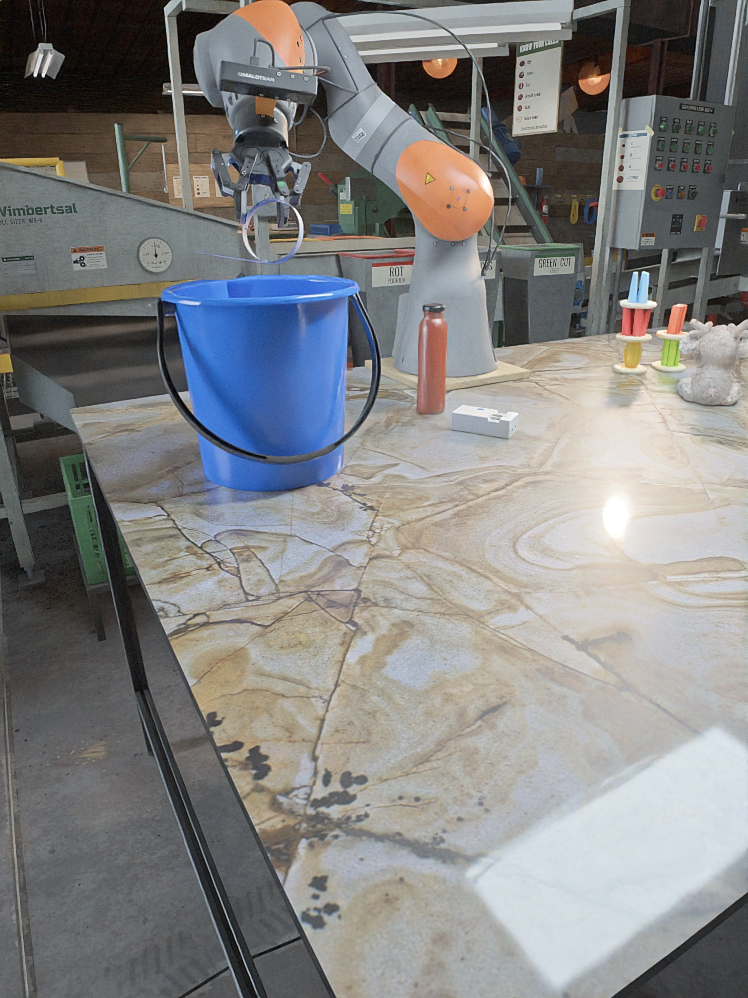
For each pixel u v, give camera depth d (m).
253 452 0.876
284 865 0.406
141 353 2.580
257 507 0.883
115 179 8.704
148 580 0.717
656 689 0.549
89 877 1.358
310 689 0.556
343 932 0.366
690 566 0.731
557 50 2.999
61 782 1.592
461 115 5.043
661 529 0.814
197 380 0.889
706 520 0.835
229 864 1.390
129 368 2.490
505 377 1.459
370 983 0.340
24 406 3.159
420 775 0.471
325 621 0.646
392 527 0.827
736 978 1.146
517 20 2.389
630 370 1.515
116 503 0.899
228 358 0.845
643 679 0.561
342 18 2.607
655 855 0.406
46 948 1.217
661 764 0.475
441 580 0.712
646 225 2.944
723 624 0.631
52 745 1.704
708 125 2.906
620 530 0.813
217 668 0.582
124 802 1.538
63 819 1.492
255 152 0.865
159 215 2.232
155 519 0.853
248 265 2.457
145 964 1.193
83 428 1.198
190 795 1.558
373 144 1.284
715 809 0.437
